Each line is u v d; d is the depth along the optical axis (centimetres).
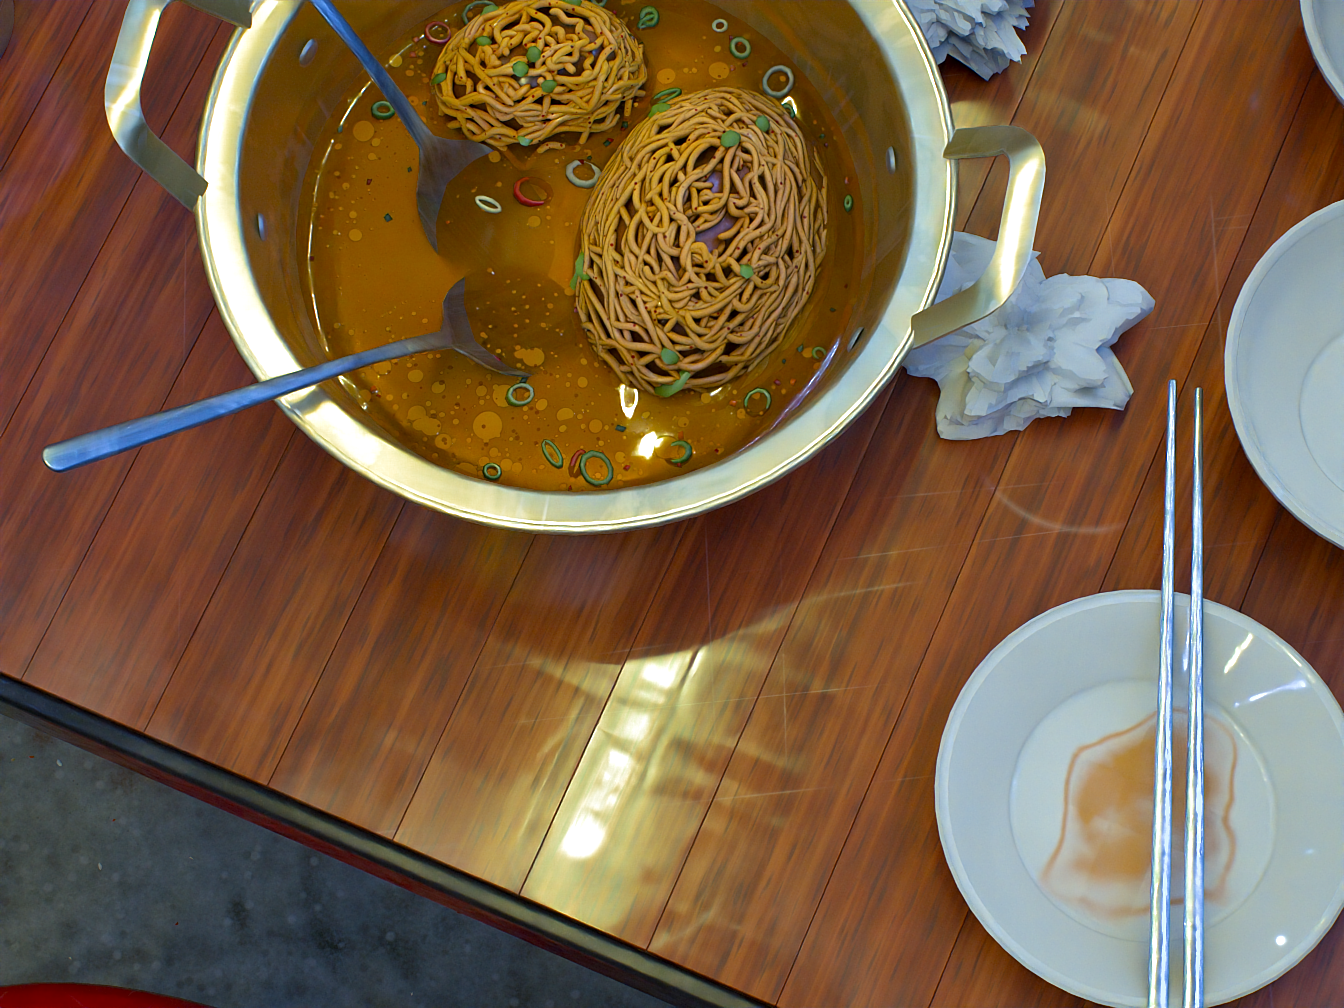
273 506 99.7
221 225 94.9
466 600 98.7
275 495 99.8
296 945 169.9
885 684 97.9
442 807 96.7
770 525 99.5
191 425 89.1
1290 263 98.7
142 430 88.1
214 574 99.0
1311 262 99.4
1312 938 93.2
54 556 99.2
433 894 97.2
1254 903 94.9
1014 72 104.4
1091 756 96.7
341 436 92.8
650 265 96.9
